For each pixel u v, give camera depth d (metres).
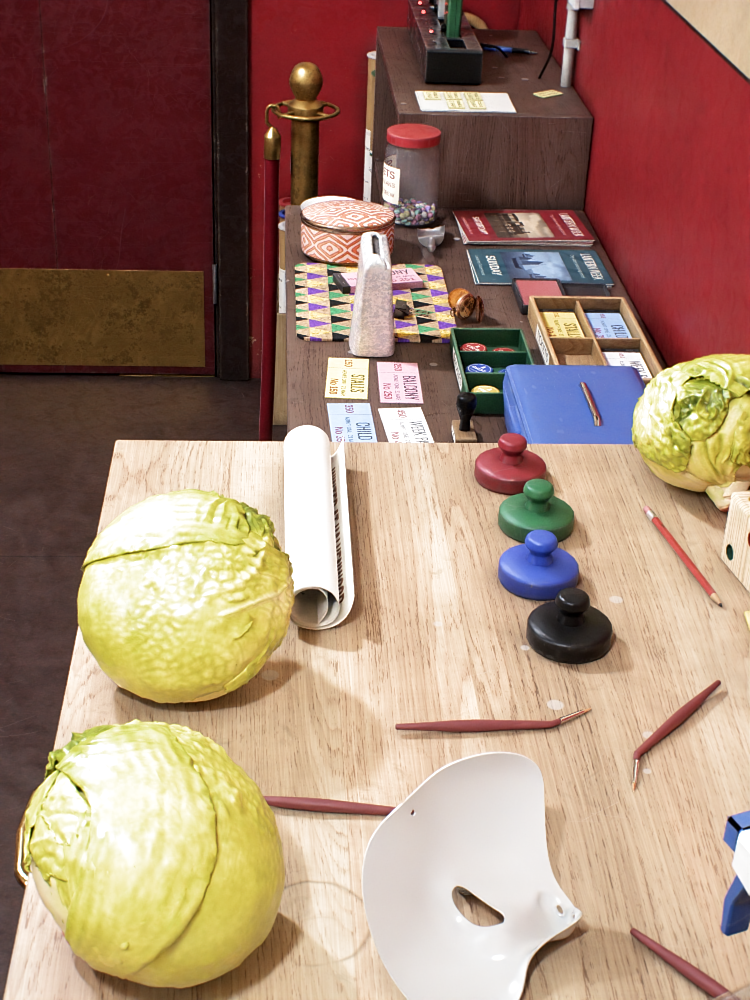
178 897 0.863
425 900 0.977
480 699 1.213
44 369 3.757
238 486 1.502
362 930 0.991
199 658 1.126
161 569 1.133
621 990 0.955
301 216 2.377
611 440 1.703
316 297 2.247
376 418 1.915
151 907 0.860
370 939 0.985
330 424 1.893
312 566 1.294
